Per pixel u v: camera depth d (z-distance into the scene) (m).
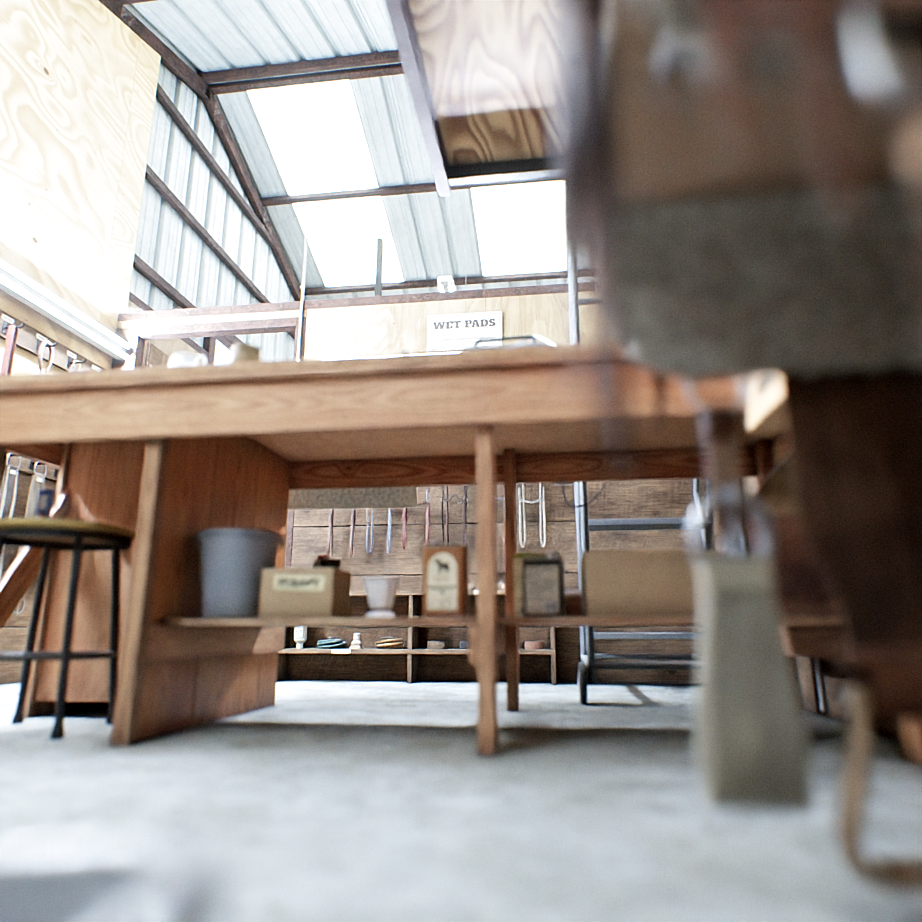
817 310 0.774
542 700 2.657
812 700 2.267
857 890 0.722
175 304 5.300
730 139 0.721
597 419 1.635
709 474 0.786
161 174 5.135
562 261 0.398
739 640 0.727
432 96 2.417
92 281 4.232
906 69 0.357
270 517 2.510
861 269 0.767
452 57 2.252
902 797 1.122
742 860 0.816
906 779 1.257
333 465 2.695
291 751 1.547
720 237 0.780
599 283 0.334
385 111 5.980
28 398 1.858
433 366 1.698
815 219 0.760
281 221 7.027
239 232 6.399
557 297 4.082
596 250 0.342
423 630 3.708
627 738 1.730
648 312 0.797
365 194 6.630
